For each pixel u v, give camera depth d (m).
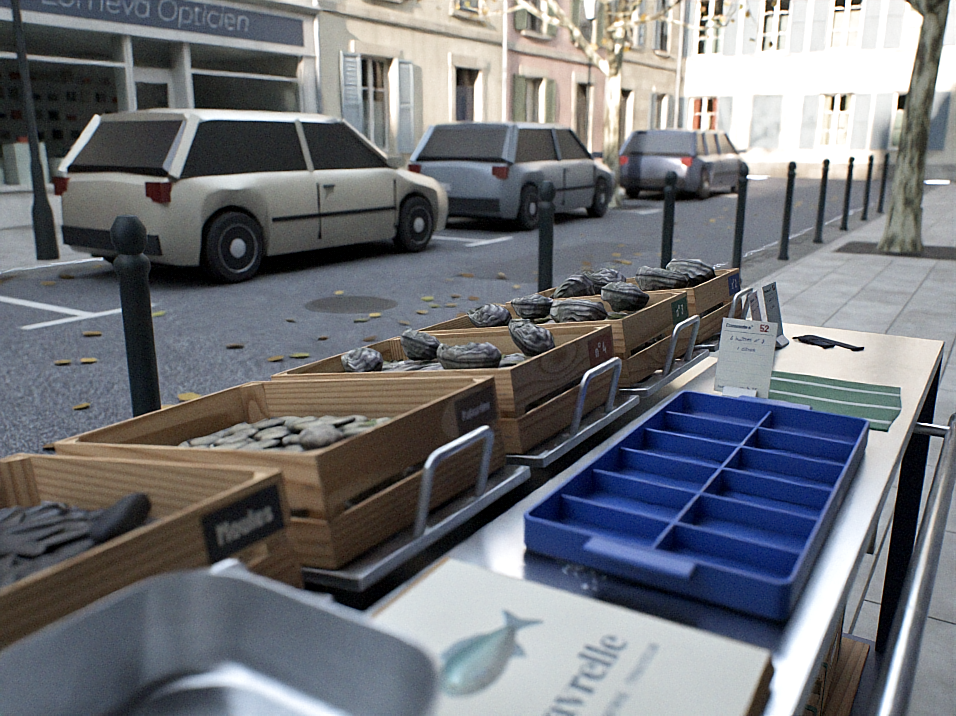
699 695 0.510
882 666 0.681
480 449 0.864
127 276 2.231
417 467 0.802
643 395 1.176
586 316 1.262
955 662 2.019
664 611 0.641
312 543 0.690
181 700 0.388
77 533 0.653
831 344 1.468
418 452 0.777
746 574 0.629
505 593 0.624
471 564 0.667
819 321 5.828
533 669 0.534
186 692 0.394
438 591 0.626
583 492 0.836
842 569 0.705
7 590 0.465
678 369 1.276
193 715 0.378
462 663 0.540
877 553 2.552
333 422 0.907
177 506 0.713
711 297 1.502
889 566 1.615
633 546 0.674
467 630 0.577
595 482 0.850
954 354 4.940
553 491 0.776
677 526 0.731
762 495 0.838
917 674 1.973
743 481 0.845
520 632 0.575
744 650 0.555
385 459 0.737
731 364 1.177
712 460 0.934
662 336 1.359
